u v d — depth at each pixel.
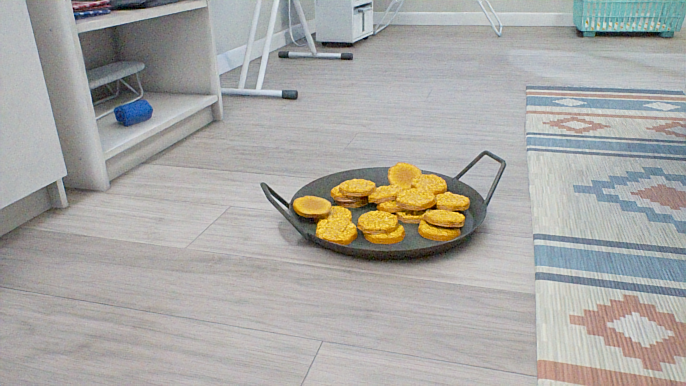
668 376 0.712
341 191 1.197
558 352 0.758
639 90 2.042
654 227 1.077
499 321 0.831
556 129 1.649
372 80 2.328
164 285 0.944
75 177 1.330
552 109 1.844
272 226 1.133
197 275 0.970
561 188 1.257
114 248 1.066
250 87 2.269
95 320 0.859
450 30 3.593
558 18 3.631
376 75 2.415
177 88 1.834
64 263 1.019
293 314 0.860
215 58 1.760
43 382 0.737
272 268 0.985
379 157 1.484
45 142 1.147
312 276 0.957
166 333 0.825
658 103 1.877
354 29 3.056
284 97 2.069
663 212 1.135
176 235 1.108
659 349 0.759
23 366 0.767
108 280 0.963
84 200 1.276
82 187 1.337
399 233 1.063
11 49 1.048
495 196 1.238
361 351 0.777
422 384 0.716
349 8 2.994
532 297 0.884
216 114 1.833
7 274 0.989
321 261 1.002
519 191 1.259
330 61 2.735
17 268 1.007
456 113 1.847
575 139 1.562
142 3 1.464
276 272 0.972
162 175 1.406
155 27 1.768
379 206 1.164
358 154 1.509
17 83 1.068
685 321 0.812
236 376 0.738
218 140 1.651
